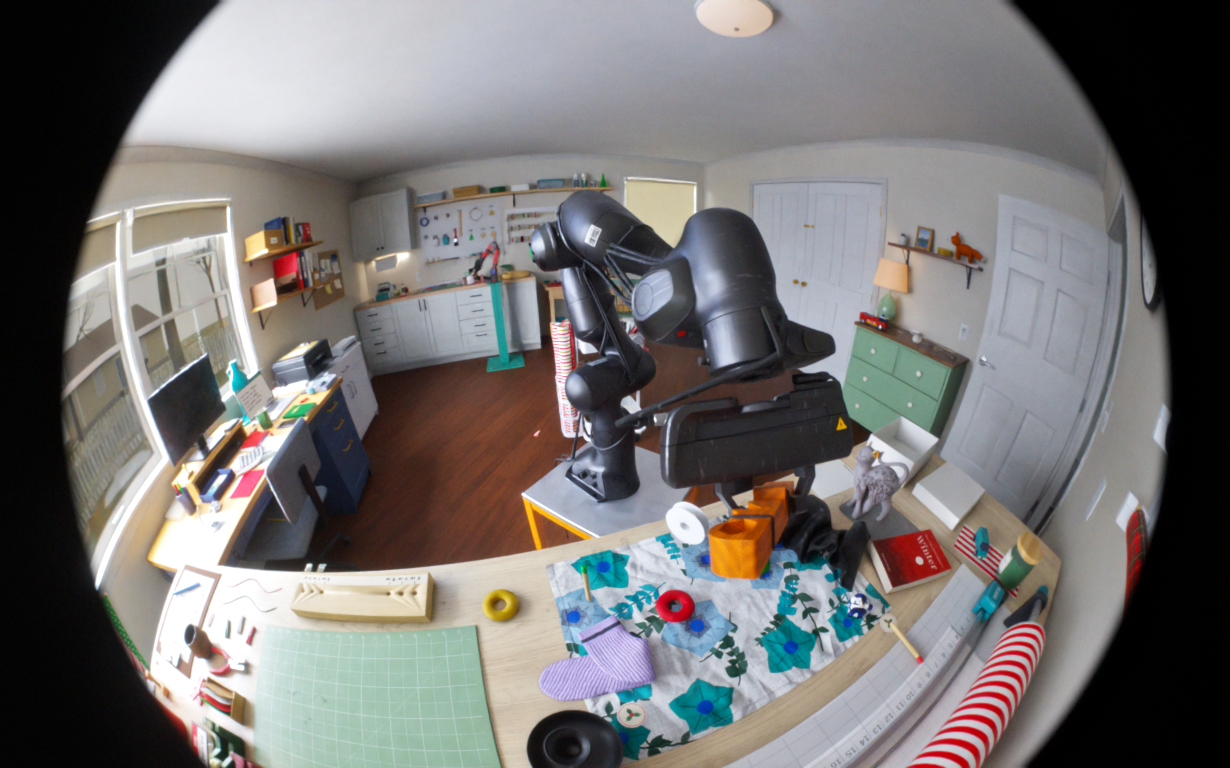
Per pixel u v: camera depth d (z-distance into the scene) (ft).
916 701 0.617
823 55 2.908
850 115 4.930
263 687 0.571
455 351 12.448
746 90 5.122
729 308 0.959
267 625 0.933
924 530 1.535
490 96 5.322
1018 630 0.445
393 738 0.707
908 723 0.568
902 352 5.983
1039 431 2.984
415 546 4.964
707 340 1.042
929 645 0.876
